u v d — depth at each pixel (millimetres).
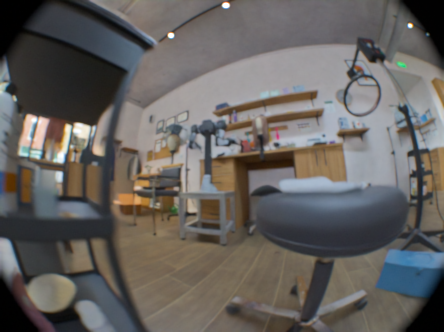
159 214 2303
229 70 2483
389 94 915
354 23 683
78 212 210
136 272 548
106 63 155
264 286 495
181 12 1180
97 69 156
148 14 1056
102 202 162
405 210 64
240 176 1765
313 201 151
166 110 3300
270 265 691
